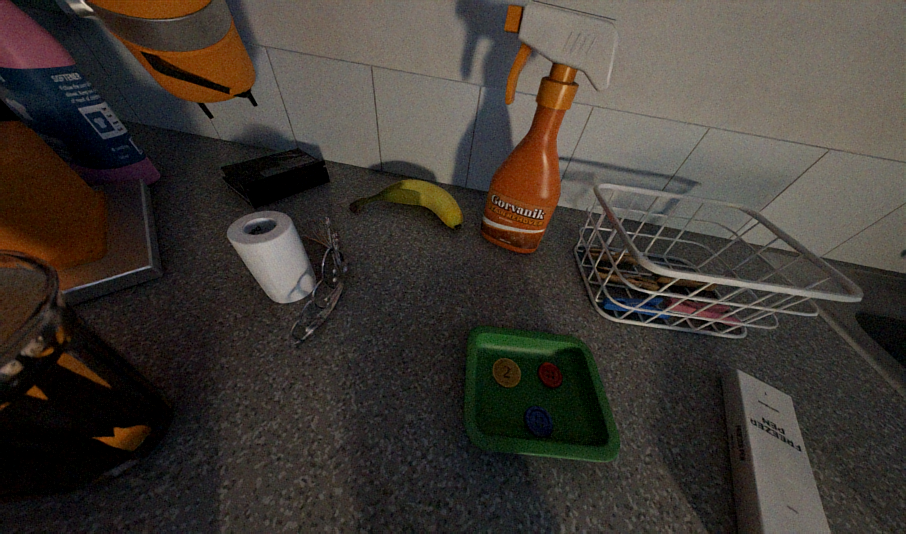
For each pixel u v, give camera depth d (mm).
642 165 366
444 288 275
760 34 272
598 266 308
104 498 141
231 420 172
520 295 281
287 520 143
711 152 341
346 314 239
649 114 335
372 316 240
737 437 194
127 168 312
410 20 311
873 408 236
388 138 401
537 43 205
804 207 369
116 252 237
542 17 194
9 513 133
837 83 287
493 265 309
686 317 252
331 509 149
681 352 254
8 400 92
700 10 267
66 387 109
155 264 239
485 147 386
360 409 186
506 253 328
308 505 149
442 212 334
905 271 409
